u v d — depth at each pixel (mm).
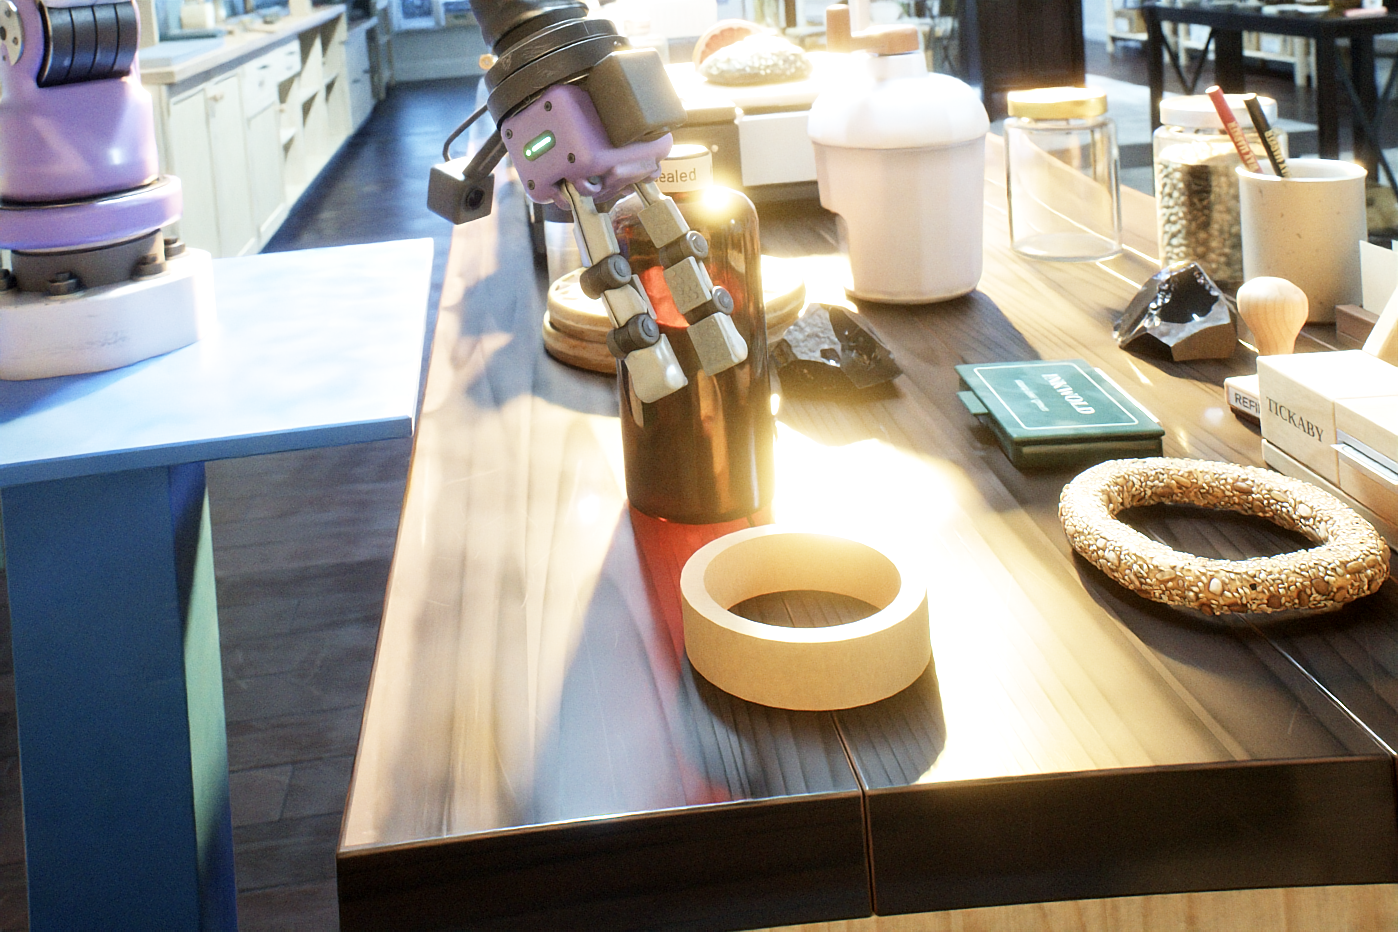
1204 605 528
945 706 486
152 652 868
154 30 4792
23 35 840
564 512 663
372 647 2376
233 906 978
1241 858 453
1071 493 603
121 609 864
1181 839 451
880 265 951
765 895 445
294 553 2765
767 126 1260
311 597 2576
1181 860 452
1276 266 875
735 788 449
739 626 499
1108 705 482
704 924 444
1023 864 449
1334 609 538
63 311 825
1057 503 637
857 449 713
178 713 873
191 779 877
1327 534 568
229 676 2330
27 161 844
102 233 840
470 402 829
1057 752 458
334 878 1823
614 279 540
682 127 1139
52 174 842
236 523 2935
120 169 859
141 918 880
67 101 856
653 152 580
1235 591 525
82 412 758
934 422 743
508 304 1044
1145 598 551
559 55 561
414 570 616
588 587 587
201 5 5578
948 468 683
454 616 572
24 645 861
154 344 850
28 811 869
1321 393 617
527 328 976
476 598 586
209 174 4444
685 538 626
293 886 1817
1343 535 556
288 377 786
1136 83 8597
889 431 735
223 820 958
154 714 871
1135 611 541
